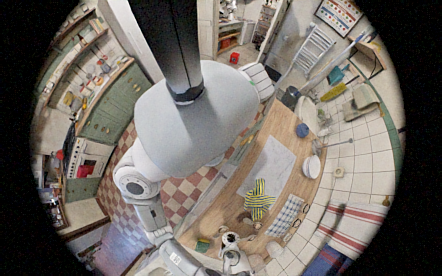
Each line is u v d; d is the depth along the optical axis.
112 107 0.850
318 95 0.724
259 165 0.420
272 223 0.317
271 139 0.459
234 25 1.369
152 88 0.105
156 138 0.078
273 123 0.489
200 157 0.100
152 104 0.089
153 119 0.082
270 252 0.203
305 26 0.345
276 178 0.400
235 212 0.350
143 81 1.134
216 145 0.101
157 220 0.130
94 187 0.746
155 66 1.081
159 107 0.086
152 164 0.096
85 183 0.543
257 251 0.253
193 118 0.084
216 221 0.332
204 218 0.335
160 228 0.138
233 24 1.321
